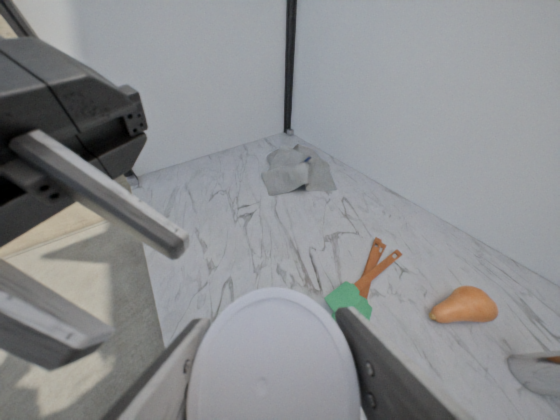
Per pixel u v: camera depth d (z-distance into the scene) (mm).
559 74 323
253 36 674
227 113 786
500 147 415
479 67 391
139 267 1315
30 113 58
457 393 306
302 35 706
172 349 58
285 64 801
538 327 373
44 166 58
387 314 388
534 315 388
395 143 595
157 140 694
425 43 442
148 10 498
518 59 350
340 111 710
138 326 1061
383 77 544
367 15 513
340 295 385
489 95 396
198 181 707
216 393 56
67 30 445
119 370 927
